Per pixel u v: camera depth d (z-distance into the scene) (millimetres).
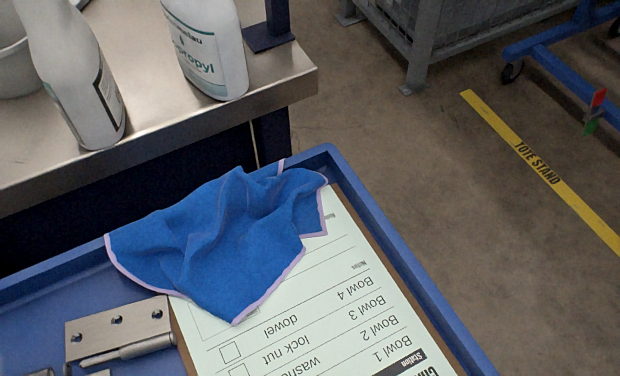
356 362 474
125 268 511
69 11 470
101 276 534
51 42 451
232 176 543
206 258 528
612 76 1882
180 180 783
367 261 533
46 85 474
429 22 1609
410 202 1584
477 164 1663
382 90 1867
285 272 526
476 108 1804
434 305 480
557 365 1291
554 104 1808
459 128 1753
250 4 698
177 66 629
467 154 1687
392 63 1949
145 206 789
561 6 1918
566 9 1949
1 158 551
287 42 648
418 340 484
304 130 1764
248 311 493
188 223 548
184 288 497
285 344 485
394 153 1697
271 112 701
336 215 566
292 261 533
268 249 534
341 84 1890
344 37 2043
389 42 2020
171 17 533
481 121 1769
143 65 632
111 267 540
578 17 1777
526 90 1850
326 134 1752
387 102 1832
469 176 1636
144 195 769
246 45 649
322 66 1949
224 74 553
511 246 1488
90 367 480
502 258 1467
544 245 1487
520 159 1670
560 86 1858
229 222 552
